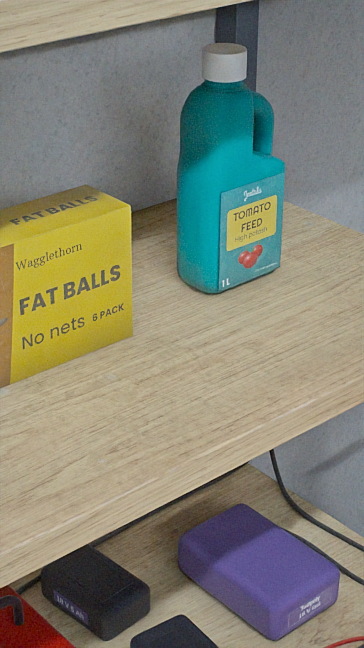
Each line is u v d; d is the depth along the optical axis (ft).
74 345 3.465
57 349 3.426
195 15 4.317
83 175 4.250
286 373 3.423
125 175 4.382
